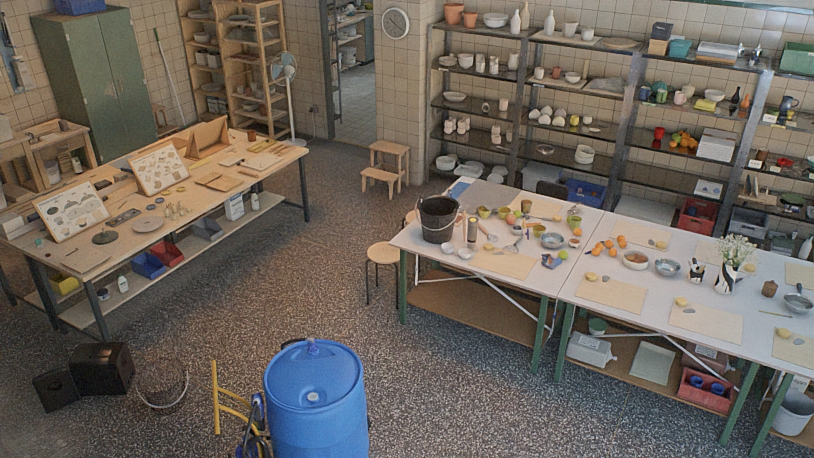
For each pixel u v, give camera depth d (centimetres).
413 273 529.6
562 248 423.4
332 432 291.7
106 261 404.6
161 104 782.9
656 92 531.8
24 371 424.9
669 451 368.1
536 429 382.9
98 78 635.1
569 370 427.9
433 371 427.0
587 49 522.6
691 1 505.1
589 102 589.3
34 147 593.4
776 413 342.5
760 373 424.9
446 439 376.2
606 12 543.6
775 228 554.2
